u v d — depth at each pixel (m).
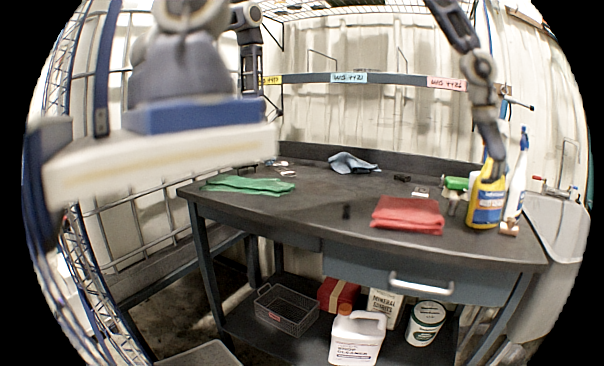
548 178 0.751
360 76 0.760
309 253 1.459
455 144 0.949
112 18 0.274
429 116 0.991
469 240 0.482
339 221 0.599
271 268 1.633
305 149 1.221
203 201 0.746
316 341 0.950
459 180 0.710
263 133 0.343
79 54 0.479
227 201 0.709
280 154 1.292
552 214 0.671
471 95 0.387
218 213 0.786
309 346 0.922
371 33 1.001
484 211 0.512
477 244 0.462
